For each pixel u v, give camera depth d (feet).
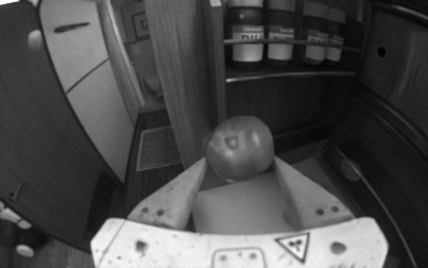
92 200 2.754
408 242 0.451
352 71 0.700
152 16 0.527
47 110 1.860
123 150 5.201
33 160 1.439
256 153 0.395
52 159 1.881
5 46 0.740
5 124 0.940
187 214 0.294
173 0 0.507
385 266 0.421
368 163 1.312
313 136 1.039
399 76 0.520
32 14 1.077
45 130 1.792
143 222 0.241
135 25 6.345
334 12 0.519
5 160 0.883
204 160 0.494
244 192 1.356
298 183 0.304
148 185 4.711
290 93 0.942
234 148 0.424
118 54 4.901
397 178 1.006
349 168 1.255
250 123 0.431
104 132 4.060
